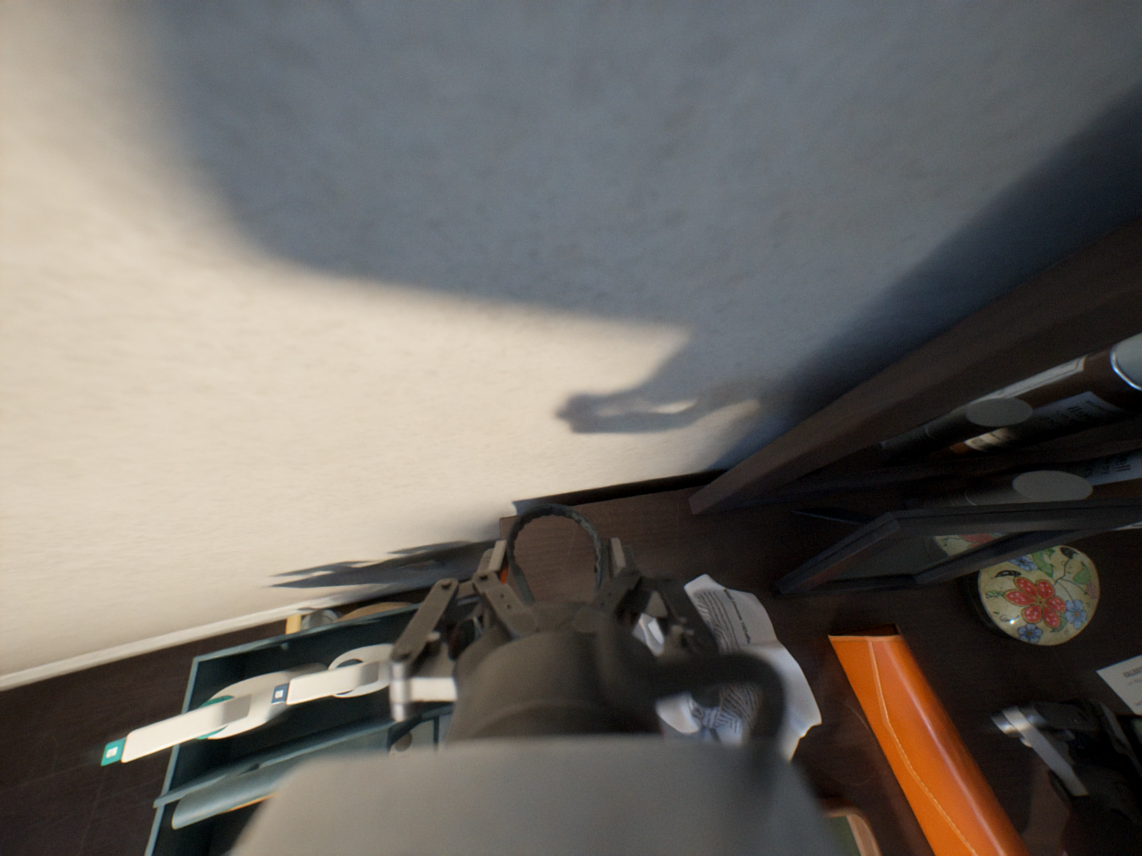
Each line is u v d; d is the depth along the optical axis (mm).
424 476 406
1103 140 188
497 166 141
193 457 290
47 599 548
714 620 510
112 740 1115
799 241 200
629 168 150
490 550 285
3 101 117
